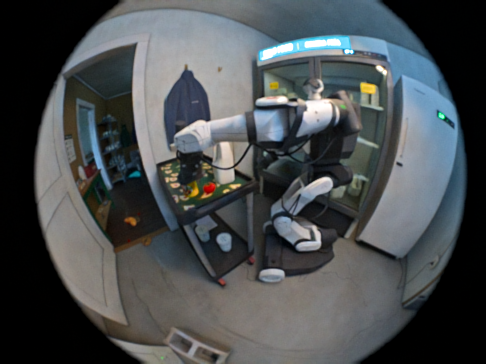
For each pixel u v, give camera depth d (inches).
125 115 103.62
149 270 31.73
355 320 12.70
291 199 29.21
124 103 96.33
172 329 11.98
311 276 33.69
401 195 23.17
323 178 25.11
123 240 39.89
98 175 44.31
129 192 78.38
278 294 29.54
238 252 37.66
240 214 65.07
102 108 67.32
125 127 108.84
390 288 15.26
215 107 50.05
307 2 15.22
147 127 34.41
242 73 51.60
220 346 12.27
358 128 12.35
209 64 39.95
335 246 43.10
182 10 17.71
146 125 33.39
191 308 23.34
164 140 40.51
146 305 18.49
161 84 31.77
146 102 30.83
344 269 32.58
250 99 60.61
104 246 25.21
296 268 32.26
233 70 48.02
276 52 37.82
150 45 20.84
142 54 20.62
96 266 13.91
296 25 34.96
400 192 23.44
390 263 25.01
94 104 46.57
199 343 10.38
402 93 14.57
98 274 12.49
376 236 32.07
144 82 27.13
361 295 20.33
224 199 17.94
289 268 32.59
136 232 46.82
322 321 17.59
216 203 17.13
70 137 19.59
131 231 46.44
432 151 10.49
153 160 39.08
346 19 16.39
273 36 50.16
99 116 62.15
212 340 14.33
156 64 26.77
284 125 11.67
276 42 55.45
